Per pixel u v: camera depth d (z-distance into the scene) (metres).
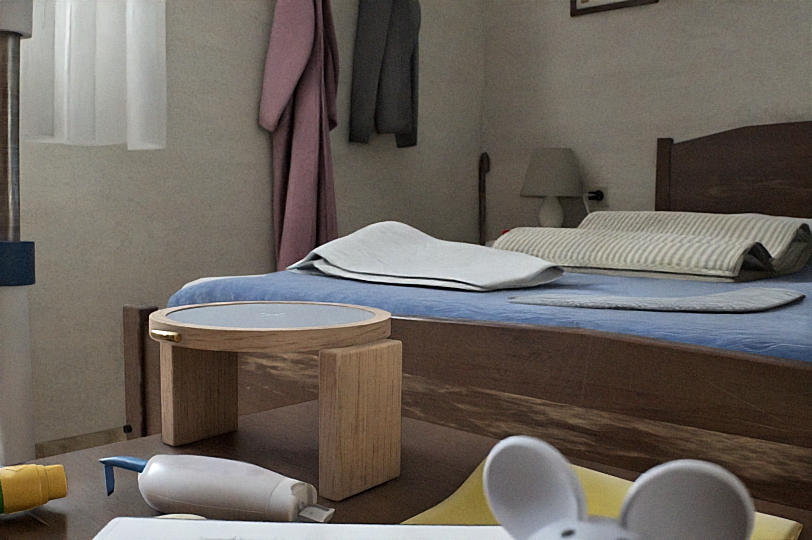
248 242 2.119
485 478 0.140
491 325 0.622
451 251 1.071
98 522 0.376
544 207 2.577
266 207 2.159
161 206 1.897
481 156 2.905
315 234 2.152
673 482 0.120
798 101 2.163
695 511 0.122
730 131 2.264
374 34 2.298
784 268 1.347
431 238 1.160
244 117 2.075
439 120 2.739
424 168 2.693
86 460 0.475
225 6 1.995
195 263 1.989
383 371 0.442
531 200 2.817
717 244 1.186
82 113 1.450
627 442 0.545
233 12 2.017
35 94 1.374
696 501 0.122
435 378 0.666
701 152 2.330
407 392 0.689
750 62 2.250
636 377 0.538
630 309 0.693
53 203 1.679
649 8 2.457
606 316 0.629
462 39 2.811
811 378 0.457
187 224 1.961
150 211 1.874
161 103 1.663
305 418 0.598
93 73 1.584
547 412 0.590
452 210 2.837
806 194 2.126
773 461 0.475
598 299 0.718
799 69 2.154
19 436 0.654
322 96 2.065
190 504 0.371
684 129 2.407
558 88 2.710
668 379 0.521
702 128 2.367
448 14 2.736
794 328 0.570
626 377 0.543
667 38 2.424
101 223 1.774
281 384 0.813
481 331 0.629
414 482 0.453
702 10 2.338
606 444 0.556
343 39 2.341
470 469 0.479
